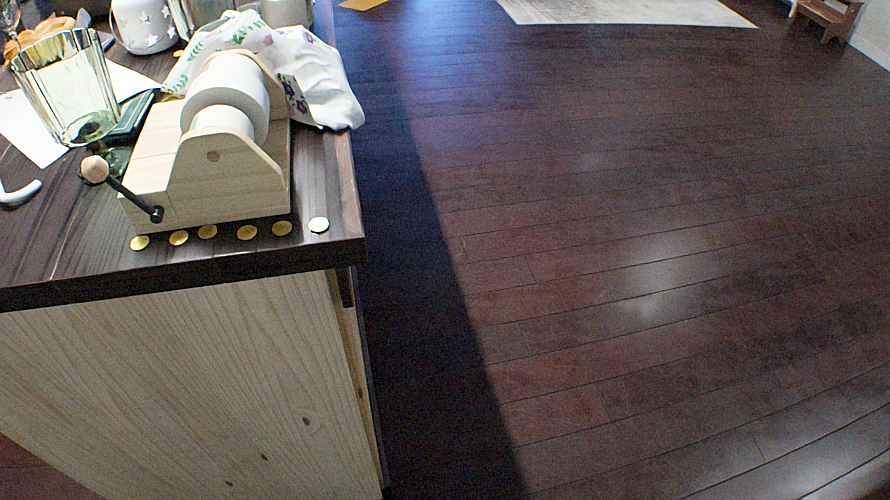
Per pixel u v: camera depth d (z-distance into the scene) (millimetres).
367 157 2042
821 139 2345
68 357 496
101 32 779
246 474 839
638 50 2927
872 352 1407
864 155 2271
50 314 441
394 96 2392
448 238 1734
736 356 1412
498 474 1167
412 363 1386
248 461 796
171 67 703
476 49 2798
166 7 760
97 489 789
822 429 1225
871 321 1500
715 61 2915
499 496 1127
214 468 794
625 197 1922
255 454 778
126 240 448
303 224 472
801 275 1653
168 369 551
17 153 548
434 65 2636
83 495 1039
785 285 1618
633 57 2847
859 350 1415
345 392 678
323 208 489
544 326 1487
